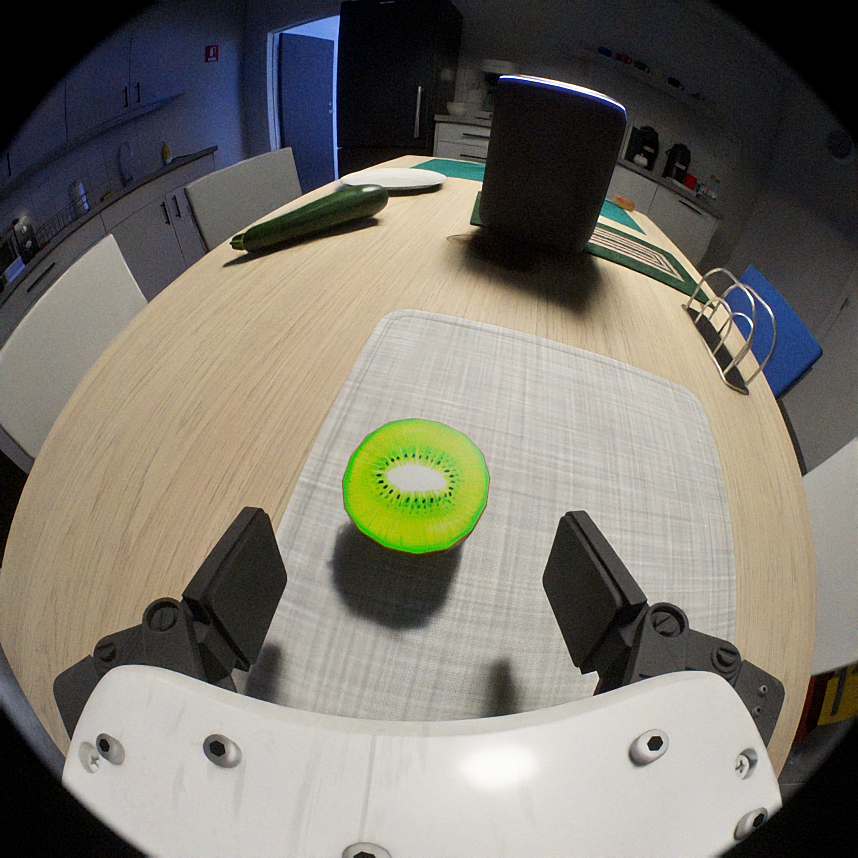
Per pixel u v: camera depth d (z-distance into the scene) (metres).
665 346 0.250
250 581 0.068
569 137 0.188
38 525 0.094
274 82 1.217
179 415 0.167
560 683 0.102
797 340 0.355
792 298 0.866
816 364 0.718
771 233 0.917
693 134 0.884
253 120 1.503
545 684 0.102
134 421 0.161
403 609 0.121
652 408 0.197
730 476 0.171
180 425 0.163
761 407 0.226
